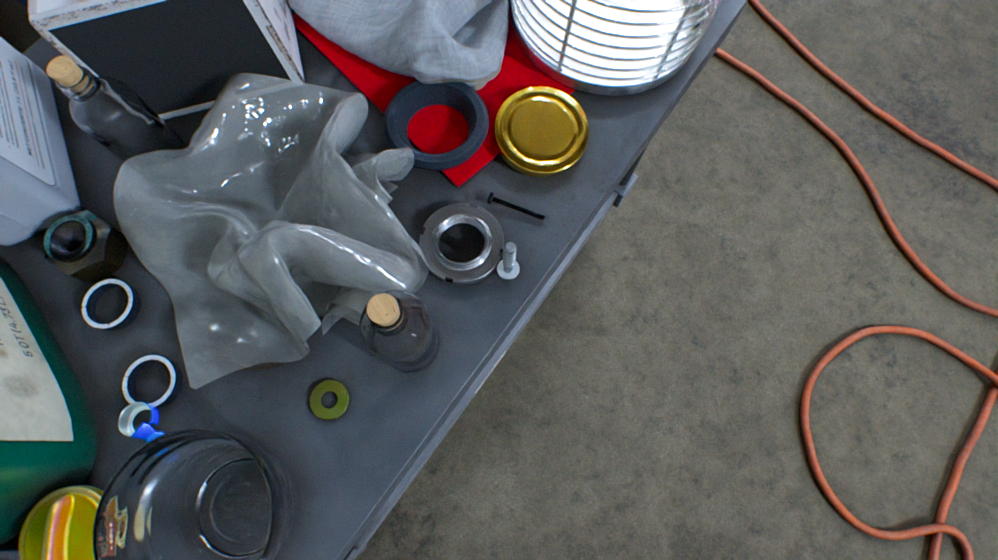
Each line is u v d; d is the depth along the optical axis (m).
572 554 0.869
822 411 0.931
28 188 0.338
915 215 1.035
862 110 1.101
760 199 1.045
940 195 1.046
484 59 0.393
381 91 0.413
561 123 0.393
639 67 0.418
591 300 0.989
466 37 0.417
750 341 0.966
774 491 0.894
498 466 0.907
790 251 1.014
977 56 1.139
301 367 0.357
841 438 0.918
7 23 1.062
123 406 0.350
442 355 0.359
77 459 0.319
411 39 0.372
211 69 0.375
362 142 0.405
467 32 0.419
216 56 0.365
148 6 0.317
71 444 0.314
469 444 0.918
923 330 0.970
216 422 0.347
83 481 0.337
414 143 0.401
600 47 0.423
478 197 0.391
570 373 0.951
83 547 0.290
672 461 0.909
